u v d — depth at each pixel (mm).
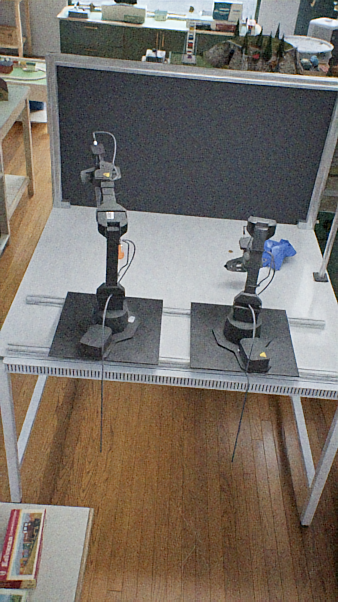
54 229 2784
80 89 2653
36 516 1491
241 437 2970
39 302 2302
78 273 2505
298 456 2903
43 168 5326
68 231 2780
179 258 2664
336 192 3376
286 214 2971
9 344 2069
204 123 2718
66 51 7577
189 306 2377
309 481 2521
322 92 2621
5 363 2039
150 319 2230
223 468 2808
